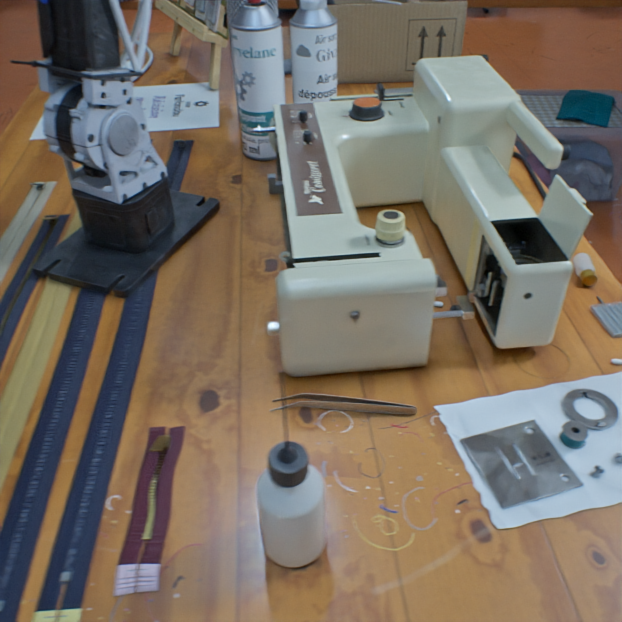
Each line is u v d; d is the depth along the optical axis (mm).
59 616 417
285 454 391
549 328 576
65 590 431
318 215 598
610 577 431
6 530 467
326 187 637
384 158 773
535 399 557
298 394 552
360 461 510
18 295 688
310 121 765
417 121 762
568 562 440
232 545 455
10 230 792
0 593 429
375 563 442
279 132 745
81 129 624
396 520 468
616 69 3395
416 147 770
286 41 1374
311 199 619
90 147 632
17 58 3732
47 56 626
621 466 500
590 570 436
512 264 538
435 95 719
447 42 1125
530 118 645
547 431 529
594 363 591
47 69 628
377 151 766
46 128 648
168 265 728
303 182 646
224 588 431
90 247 739
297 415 549
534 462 502
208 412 554
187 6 1245
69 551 452
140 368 598
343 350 559
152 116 1066
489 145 713
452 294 676
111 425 543
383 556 446
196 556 449
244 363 600
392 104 805
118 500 486
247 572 439
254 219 803
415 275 523
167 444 519
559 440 521
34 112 1091
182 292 688
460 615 414
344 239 565
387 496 484
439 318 646
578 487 486
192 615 417
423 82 764
